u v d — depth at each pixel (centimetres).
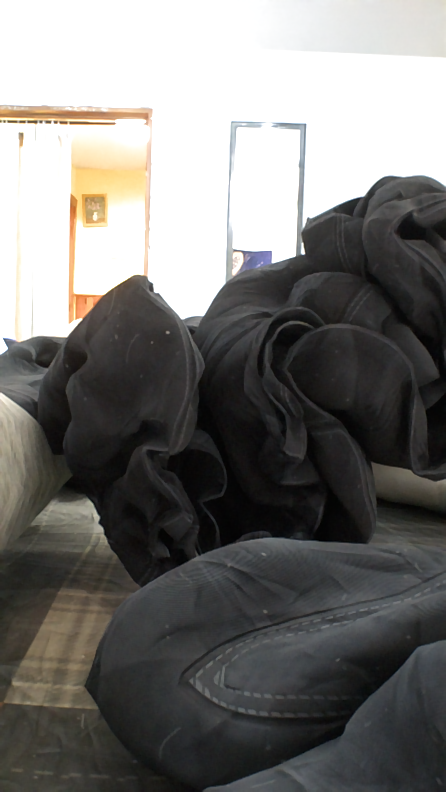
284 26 302.0
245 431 36.2
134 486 32.4
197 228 332.6
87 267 560.6
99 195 553.8
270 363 33.0
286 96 328.4
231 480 38.2
